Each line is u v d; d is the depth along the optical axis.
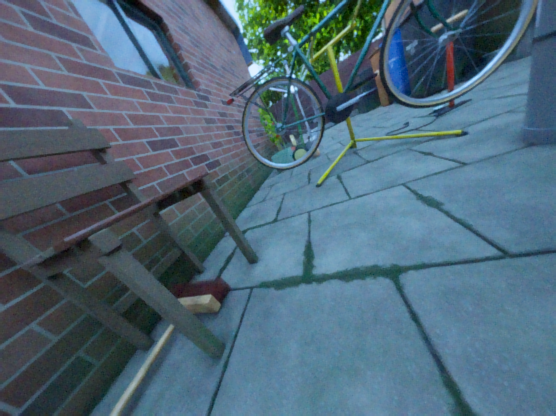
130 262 0.309
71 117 0.617
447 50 1.148
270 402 0.303
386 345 0.299
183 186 0.470
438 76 1.977
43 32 0.621
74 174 0.511
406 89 2.525
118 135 0.746
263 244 0.806
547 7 0.443
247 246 0.671
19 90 0.523
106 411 0.432
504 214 0.404
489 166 0.567
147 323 0.628
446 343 0.268
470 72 1.869
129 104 0.840
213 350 0.402
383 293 0.375
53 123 0.569
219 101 1.768
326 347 0.336
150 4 1.238
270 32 0.965
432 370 0.252
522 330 0.246
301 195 1.146
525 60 1.542
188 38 1.593
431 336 0.283
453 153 0.737
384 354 0.290
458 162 0.674
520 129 0.667
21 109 0.514
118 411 0.379
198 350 0.464
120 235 0.638
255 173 2.037
